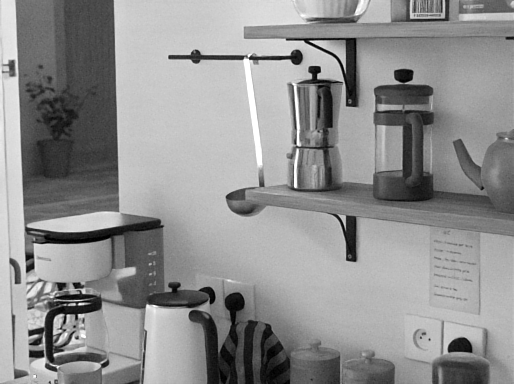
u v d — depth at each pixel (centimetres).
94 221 237.5
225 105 237.8
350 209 191.3
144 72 253.9
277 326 234.3
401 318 212.4
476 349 200.5
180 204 250.4
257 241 235.6
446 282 204.6
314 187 203.6
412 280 209.8
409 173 189.7
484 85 195.1
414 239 208.5
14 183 409.3
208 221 244.9
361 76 212.8
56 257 227.1
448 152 201.5
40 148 1347.3
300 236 227.4
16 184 409.9
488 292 198.9
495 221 172.4
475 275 200.3
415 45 203.9
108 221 237.3
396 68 207.2
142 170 257.8
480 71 195.3
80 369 219.9
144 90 254.6
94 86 1384.0
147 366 216.1
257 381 220.8
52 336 226.9
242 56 223.7
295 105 203.7
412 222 182.9
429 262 206.7
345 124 216.6
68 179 1331.4
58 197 1184.3
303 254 227.3
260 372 219.3
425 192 191.3
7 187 407.5
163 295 217.4
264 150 231.6
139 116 256.6
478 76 195.7
